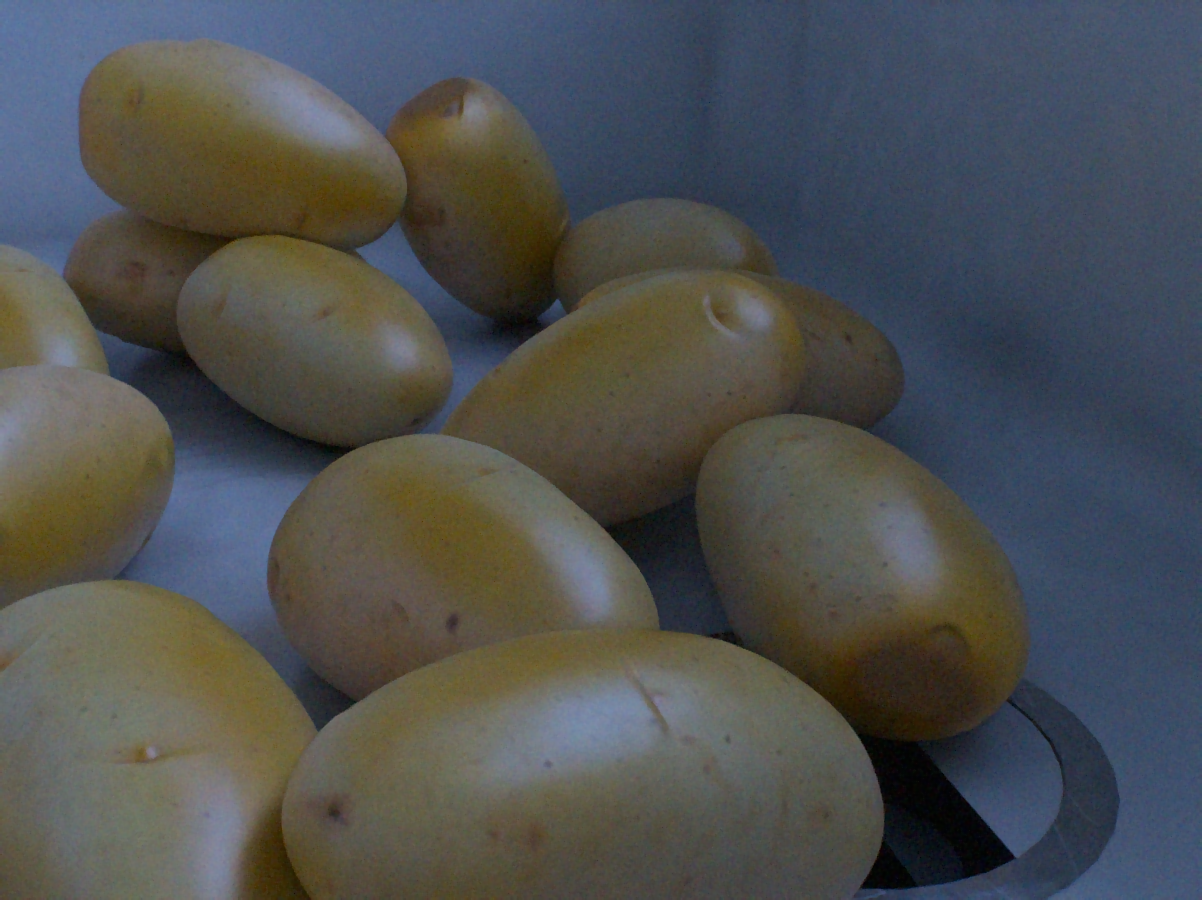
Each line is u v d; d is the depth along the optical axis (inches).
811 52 25.23
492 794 8.47
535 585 11.81
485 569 11.95
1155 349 17.11
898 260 22.85
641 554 16.72
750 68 26.57
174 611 10.74
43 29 23.27
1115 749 13.29
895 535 12.57
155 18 23.69
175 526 17.13
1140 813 12.42
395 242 25.93
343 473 13.48
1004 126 19.75
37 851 8.91
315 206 20.38
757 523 13.29
